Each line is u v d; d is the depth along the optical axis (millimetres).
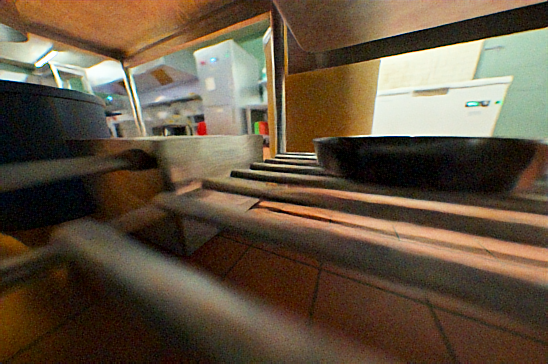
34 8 490
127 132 4154
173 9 507
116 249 95
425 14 266
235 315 59
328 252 97
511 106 1784
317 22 280
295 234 108
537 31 1589
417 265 81
